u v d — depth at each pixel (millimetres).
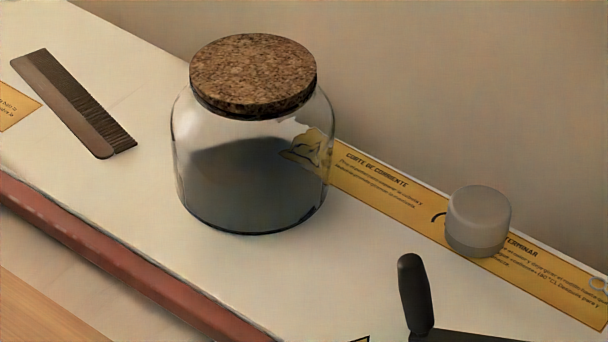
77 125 1007
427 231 927
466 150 1058
